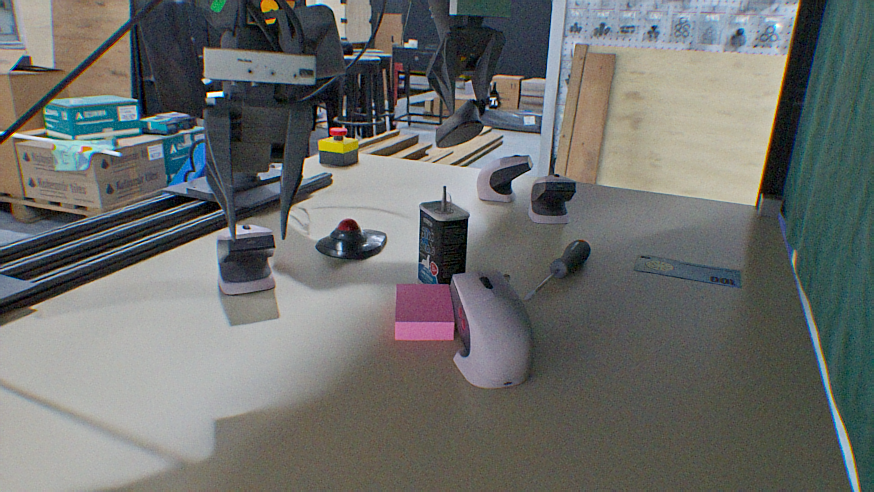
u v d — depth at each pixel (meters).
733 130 2.334
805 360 0.698
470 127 0.978
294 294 0.807
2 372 0.615
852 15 0.904
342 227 0.943
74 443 0.521
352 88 5.170
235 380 0.617
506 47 6.959
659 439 0.556
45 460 0.500
